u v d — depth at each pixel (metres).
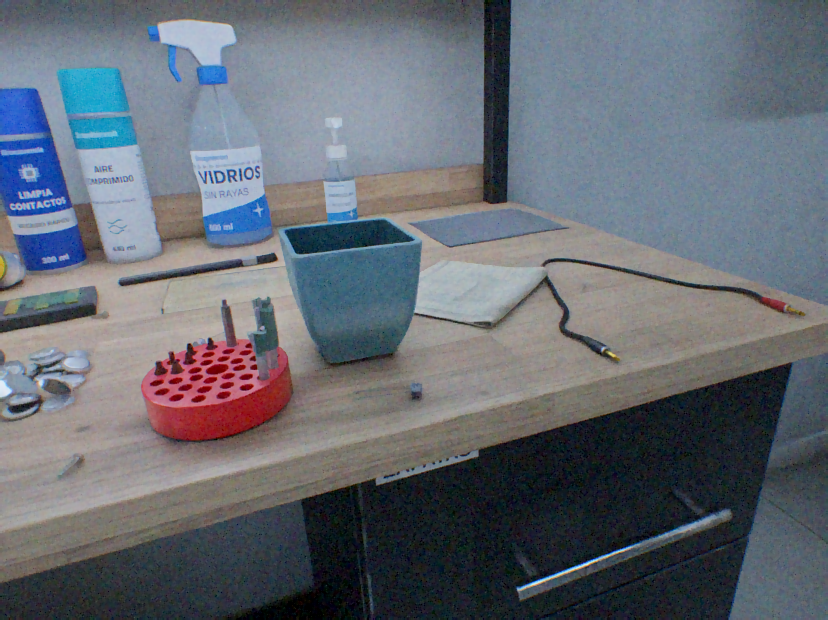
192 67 0.732
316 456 0.303
